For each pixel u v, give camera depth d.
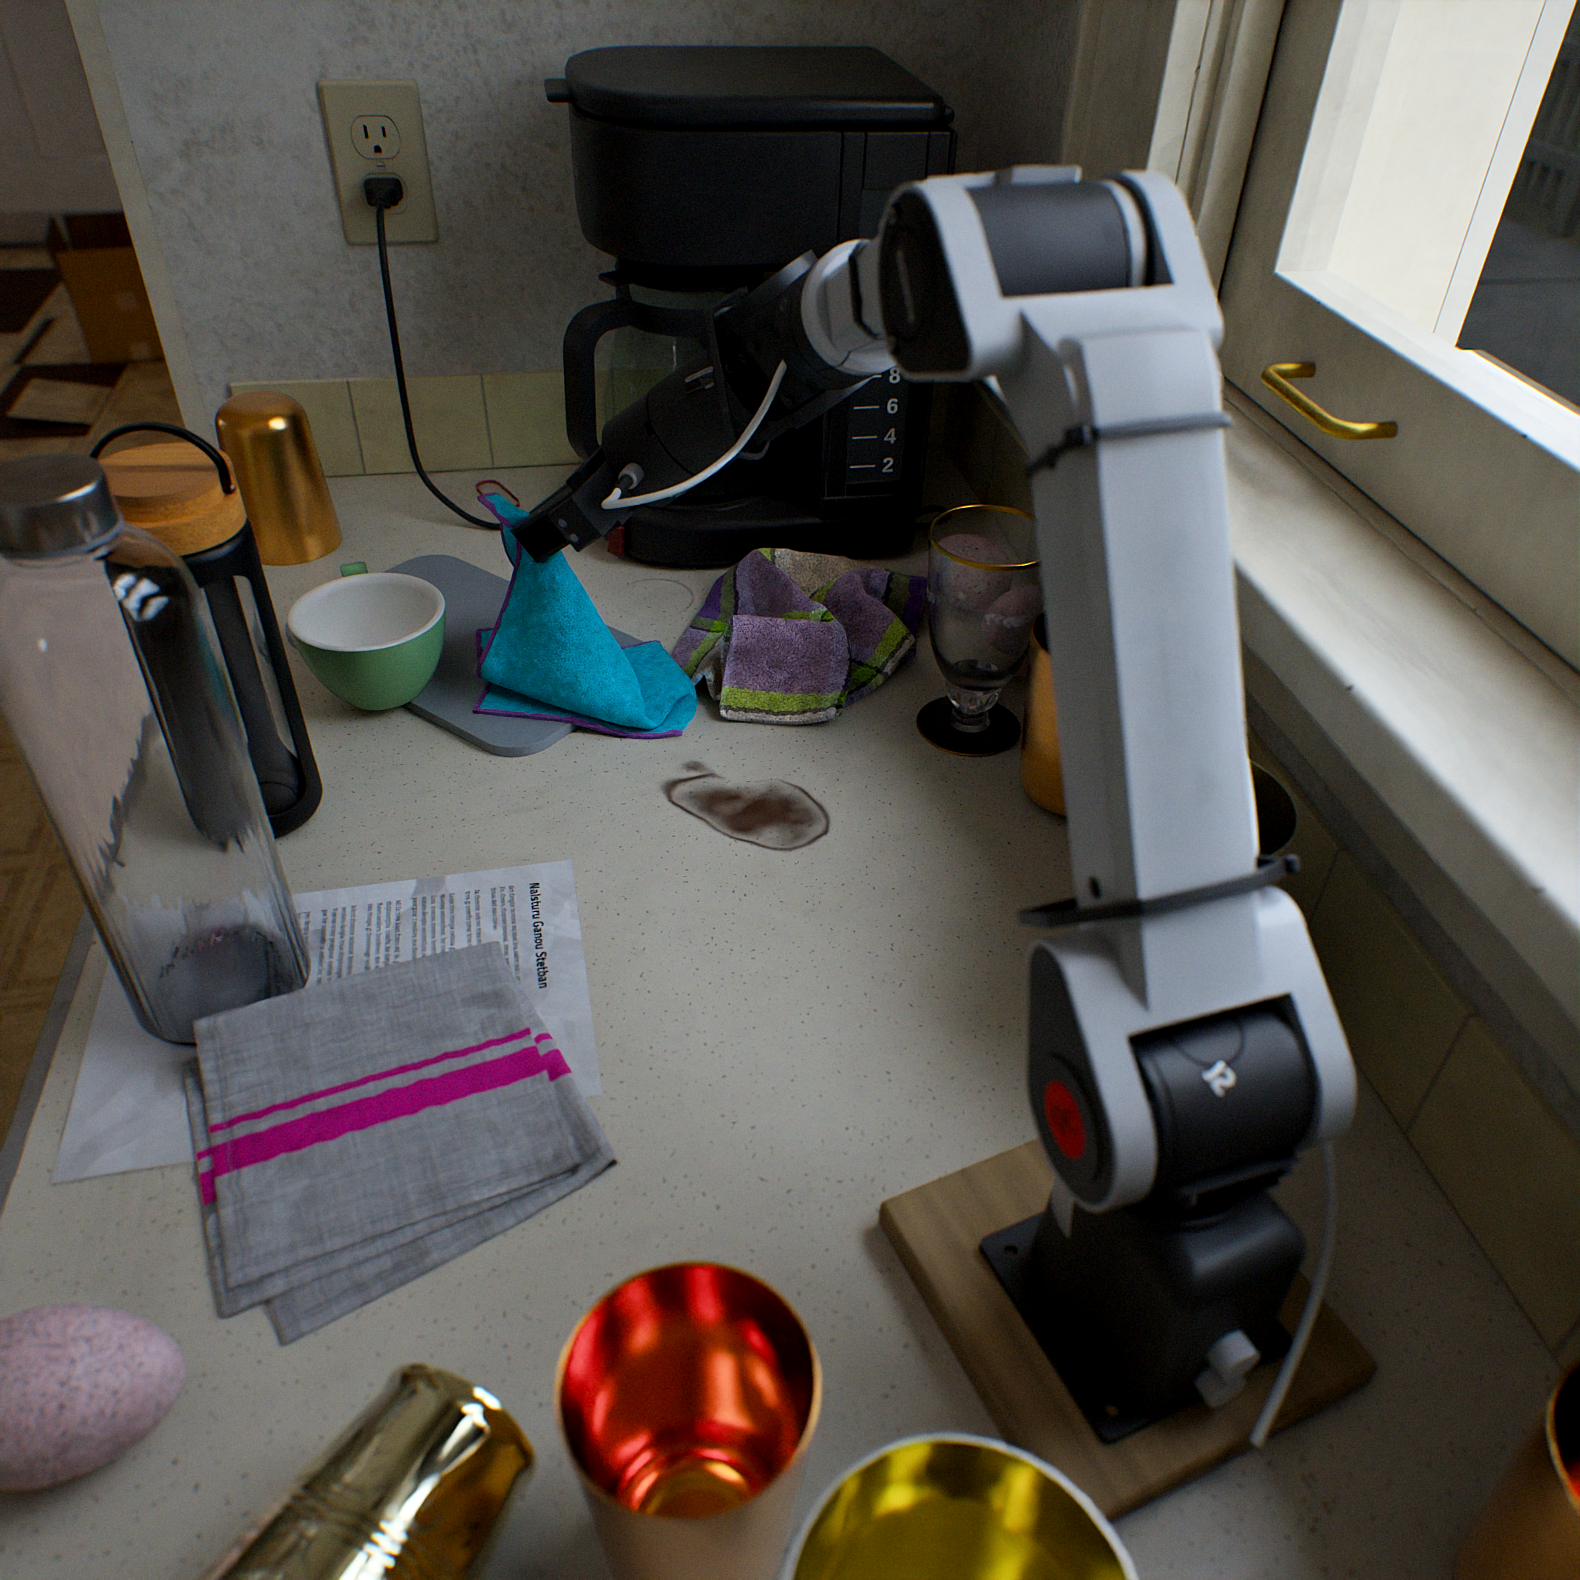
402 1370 0.439
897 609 0.916
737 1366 0.436
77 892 1.987
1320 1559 0.452
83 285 3.508
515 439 1.107
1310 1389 0.484
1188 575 0.395
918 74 0.996
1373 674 0.521
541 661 0.802
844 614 0.900
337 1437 0.418
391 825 0.744
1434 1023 0.566
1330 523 0.628
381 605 0.844
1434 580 0.587
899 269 0.431
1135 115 0.728
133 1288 0.516
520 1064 0.603
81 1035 0.616
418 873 0.713
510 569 0.983
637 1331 0.419
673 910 0.697
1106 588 0.388
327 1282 0.519
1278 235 0.705
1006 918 0.701
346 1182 0.552
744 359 0.692
